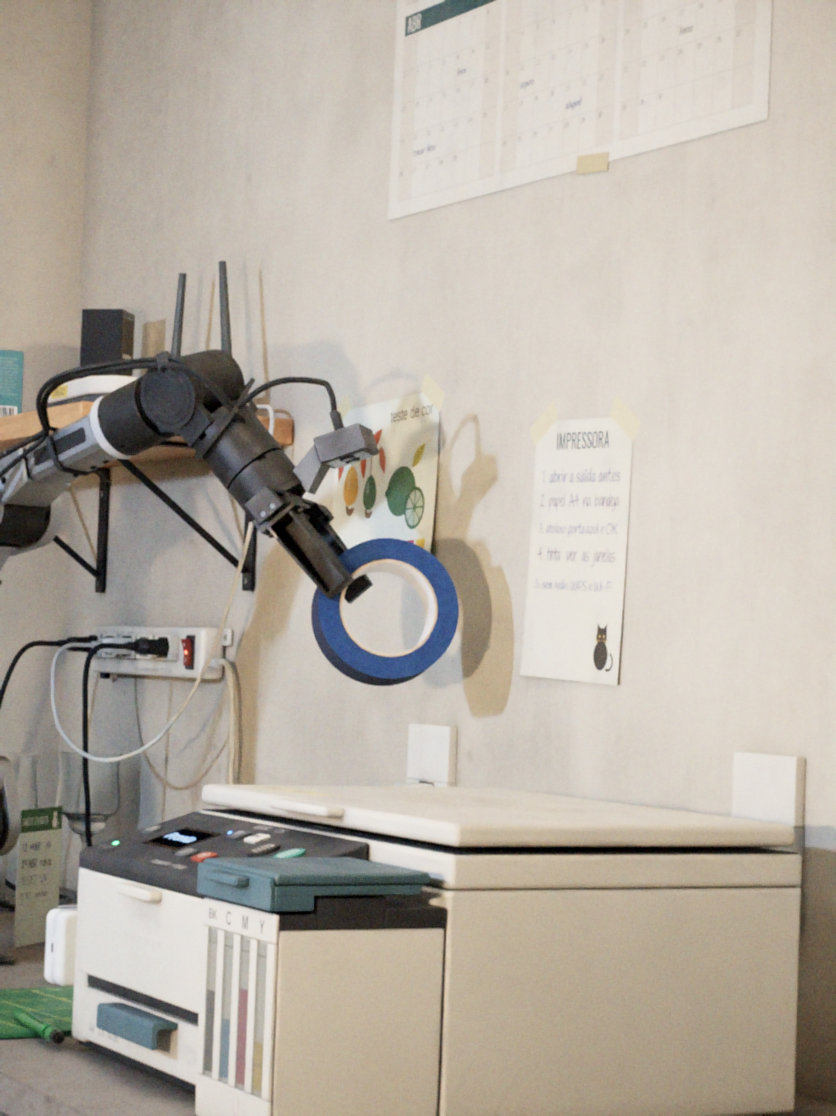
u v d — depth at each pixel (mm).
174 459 2822
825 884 1754
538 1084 1566
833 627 1761
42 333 3092
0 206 3070
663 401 1964
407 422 2335
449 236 2284
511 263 2182
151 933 1693
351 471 2430
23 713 3073
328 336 2493
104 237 3050
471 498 2223
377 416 2389
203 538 2739
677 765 1921
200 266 2785
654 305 1982
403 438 2340
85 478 3065
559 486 2091
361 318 2431
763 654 1832
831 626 1763
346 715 2416
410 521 2312
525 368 2152
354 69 2472
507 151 2197
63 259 3106
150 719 2845
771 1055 1646
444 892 1545
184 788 2750
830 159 1792
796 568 1802
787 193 1835
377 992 1516
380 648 2361
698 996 1621
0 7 3074
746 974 1639
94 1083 1696
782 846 1660
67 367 3106
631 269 2014
